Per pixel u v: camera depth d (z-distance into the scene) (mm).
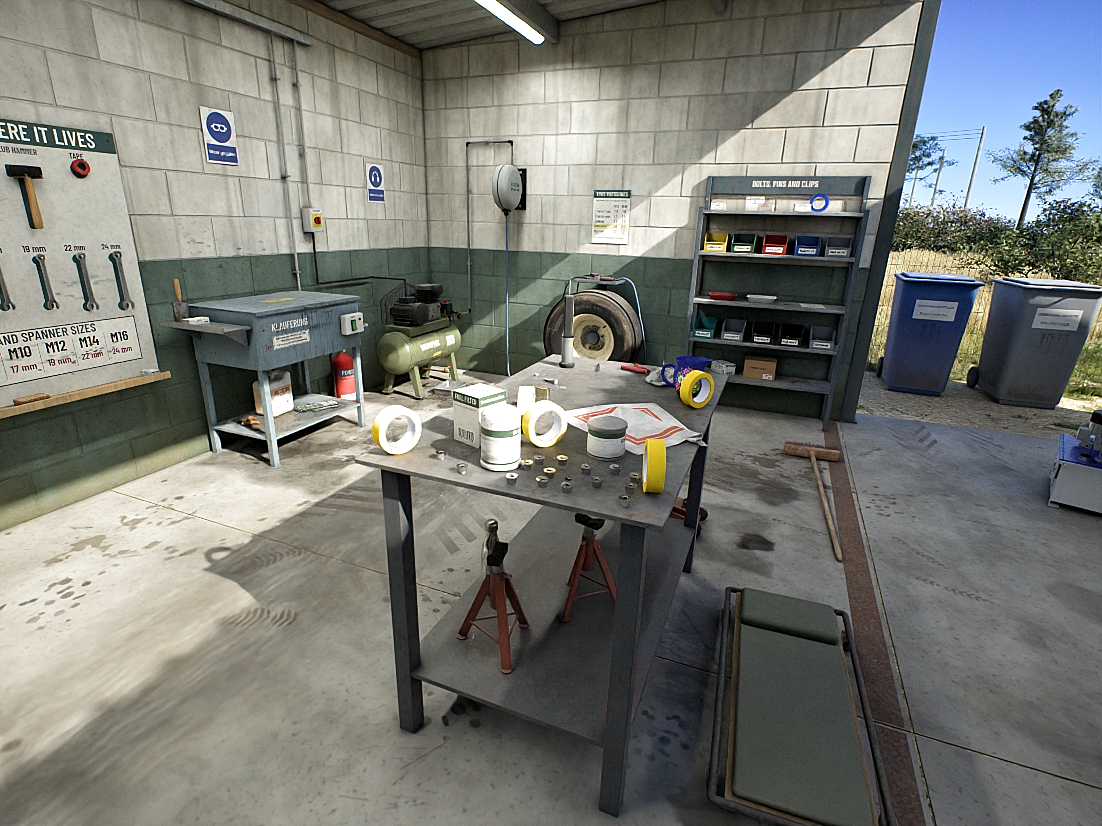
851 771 1396
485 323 5181
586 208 4529
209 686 1718
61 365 2610
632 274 4539
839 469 3404
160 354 3053
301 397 3901
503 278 4984
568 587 1888
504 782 1451
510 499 2928
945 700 1741
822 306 3943
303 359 3264
